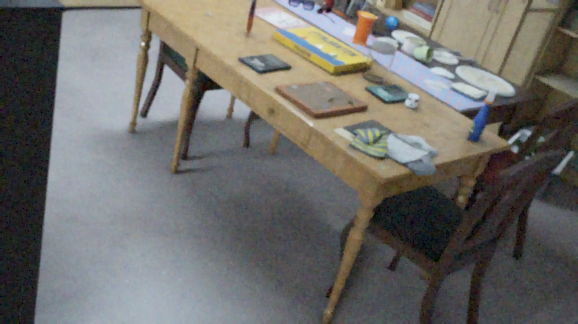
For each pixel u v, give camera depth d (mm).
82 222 2942
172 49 3563
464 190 2927
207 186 3419
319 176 3775
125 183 3272
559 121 4769
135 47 4721
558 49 4560
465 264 2597
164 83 4334
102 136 3596
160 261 2841
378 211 2641
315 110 2617
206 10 3391
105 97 3981
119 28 4950
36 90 1714
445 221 2662
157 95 4164
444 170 2699
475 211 2324
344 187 3735
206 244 3012
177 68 3495
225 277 2850
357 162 2397
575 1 4358
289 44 3189
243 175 3593
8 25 1583
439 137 2723
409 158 2464
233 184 3493
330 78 2997
